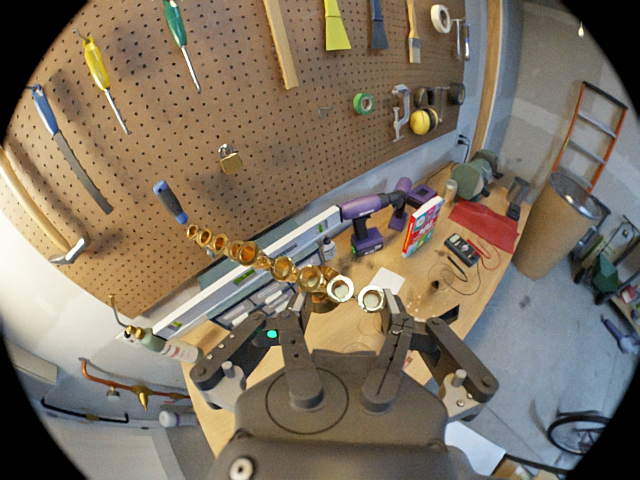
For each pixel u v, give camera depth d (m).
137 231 0.324
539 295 1.136
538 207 1.039
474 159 0.841
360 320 0.581
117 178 0.243
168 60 0.186
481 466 0.234
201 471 0.667
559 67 0.514
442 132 0.824
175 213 0.328
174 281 0.455
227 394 0.062
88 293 0.291
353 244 0.722
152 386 0.642
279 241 0.464
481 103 0.952
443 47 0.478
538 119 1.053
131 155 0.243
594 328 0.654
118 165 0.233
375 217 0.857
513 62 0.754
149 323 0.483
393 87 0.504
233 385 0.068
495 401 0.777
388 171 0.790
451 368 0.070
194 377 0.061
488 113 0.955
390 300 0.128
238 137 0.367
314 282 0.152
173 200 0.313
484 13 0.429
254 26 0.227
